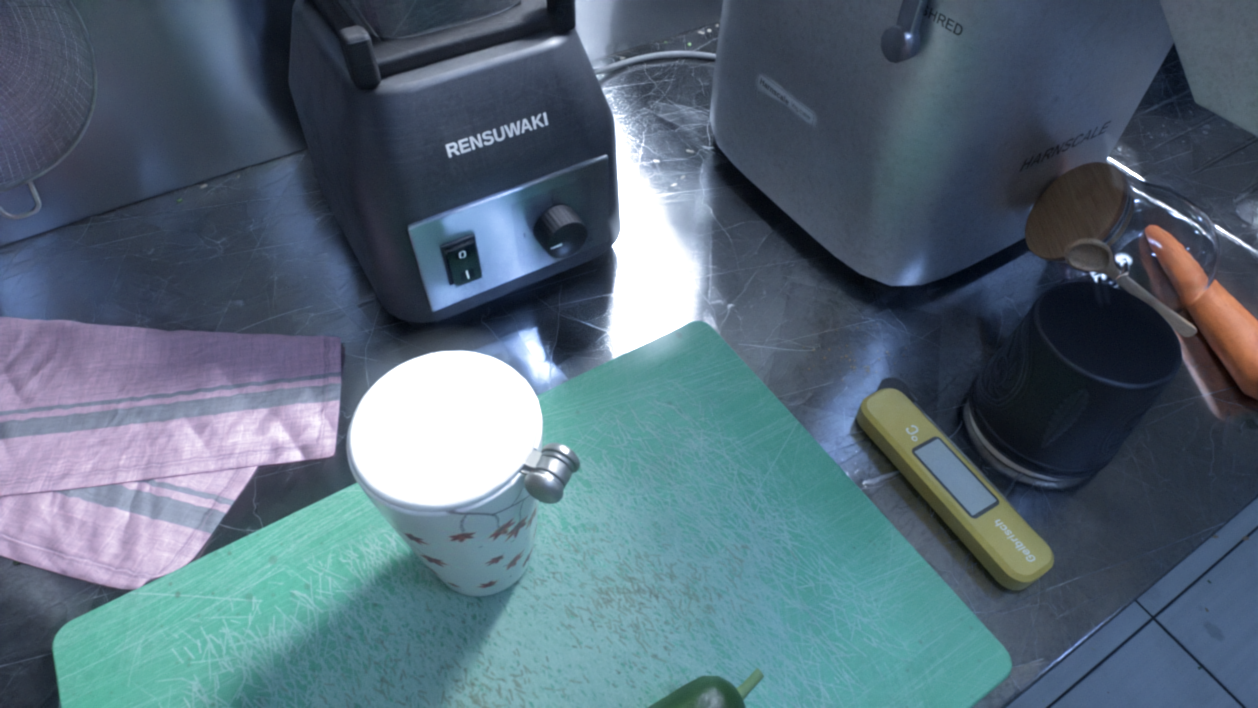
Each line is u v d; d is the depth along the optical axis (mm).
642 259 625
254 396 530
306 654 406
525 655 407
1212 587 1332
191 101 631
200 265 615
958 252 565
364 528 454
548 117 499
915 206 523
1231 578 1343
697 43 847
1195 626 1287
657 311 588
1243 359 533
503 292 572
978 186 512
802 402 534
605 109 529
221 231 641
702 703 354
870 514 463
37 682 408
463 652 408
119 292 595
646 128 742
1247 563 1361
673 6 827
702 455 489
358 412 343
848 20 492
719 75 651
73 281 602
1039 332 446
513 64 472
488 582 403
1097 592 448
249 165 696
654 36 842
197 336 556
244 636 412
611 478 477
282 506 479
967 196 515
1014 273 619
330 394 533
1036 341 448
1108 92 513
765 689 398
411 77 455
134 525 467
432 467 323
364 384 540
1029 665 421
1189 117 780
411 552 444
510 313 585
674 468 482
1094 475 499
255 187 679
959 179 503
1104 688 1222
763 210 665
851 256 588
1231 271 624
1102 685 1225
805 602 428
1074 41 446
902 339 573
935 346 569
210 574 434
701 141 729
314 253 625
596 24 791
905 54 444
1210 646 1265
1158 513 481
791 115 578
